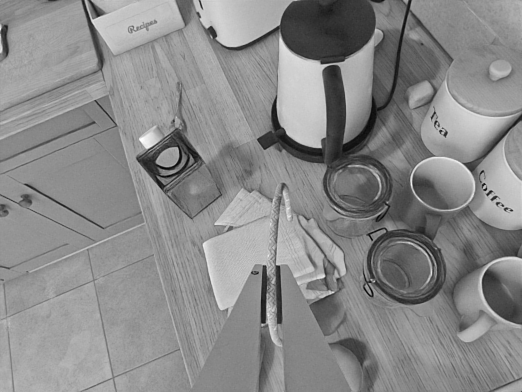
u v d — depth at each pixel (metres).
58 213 1.199
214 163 0.655
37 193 1.070
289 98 0.533
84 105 0.858
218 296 0.540
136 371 1.401
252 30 0.710
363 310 0.525
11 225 1.172
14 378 1.457
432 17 0.669
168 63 0.763
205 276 0.578
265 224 0.577
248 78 0.717
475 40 0.593
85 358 1.447
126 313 1.493
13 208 1.088
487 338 0.490
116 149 1.035
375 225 0.570
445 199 0.563
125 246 1.608
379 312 0.521
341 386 0.103
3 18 0.899
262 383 0.508
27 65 0.793
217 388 0.103
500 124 0.485
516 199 0.461
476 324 0.425
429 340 0.499
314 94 0.495
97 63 0.769
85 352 1.456
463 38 0.617
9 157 0.918
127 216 1.404
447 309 0.510
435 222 0.474
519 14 0.500
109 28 0.733
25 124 0.791
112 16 0.715
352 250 0.560
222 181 0.638
